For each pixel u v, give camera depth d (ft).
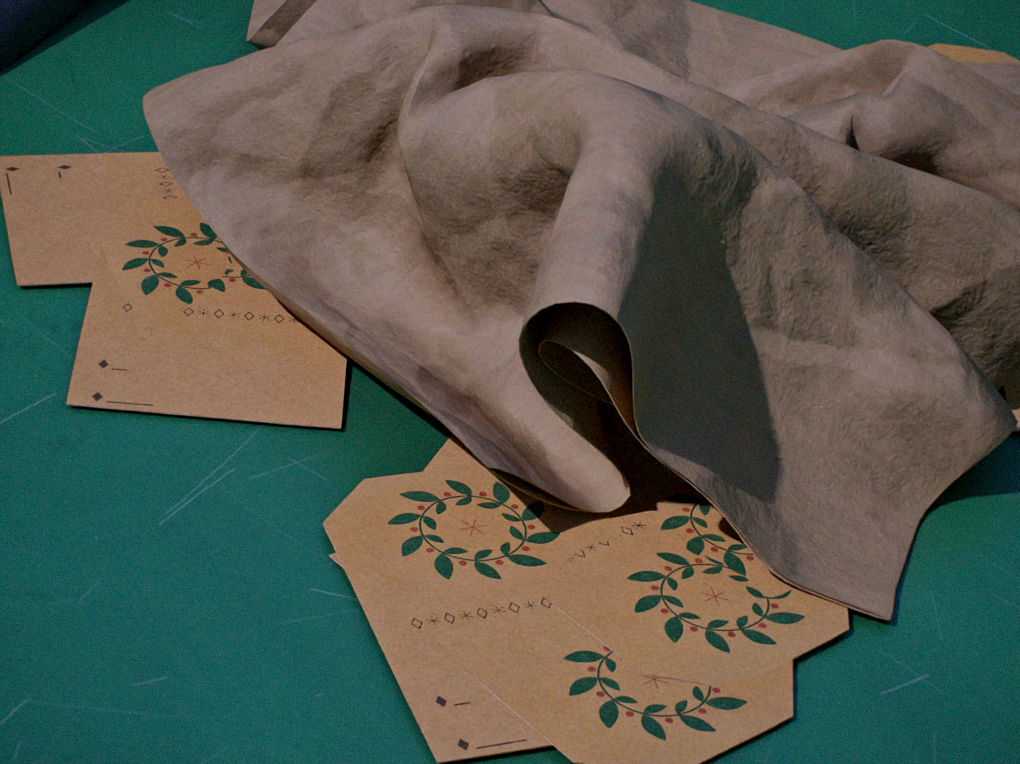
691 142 1.663
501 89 1.736
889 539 1.713
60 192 1.948
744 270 1.700
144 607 1.595
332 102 1.820
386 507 1.686
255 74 1.840
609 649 1.598
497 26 1.798
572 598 1.631
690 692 1.574
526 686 1.564
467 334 1.801
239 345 1.813
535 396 1.762
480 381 1.782
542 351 1.622
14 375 1.770
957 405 1.736
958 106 1.855
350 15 1.956
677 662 1.592
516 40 1.800
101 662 1.552
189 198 1.840
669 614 1.627
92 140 2.021
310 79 1.826
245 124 1.838
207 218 1.830
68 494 1.675
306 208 1.846
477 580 1.636
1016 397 1.862
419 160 1.764
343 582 1.633
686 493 1.730
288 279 1.803
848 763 1.549
